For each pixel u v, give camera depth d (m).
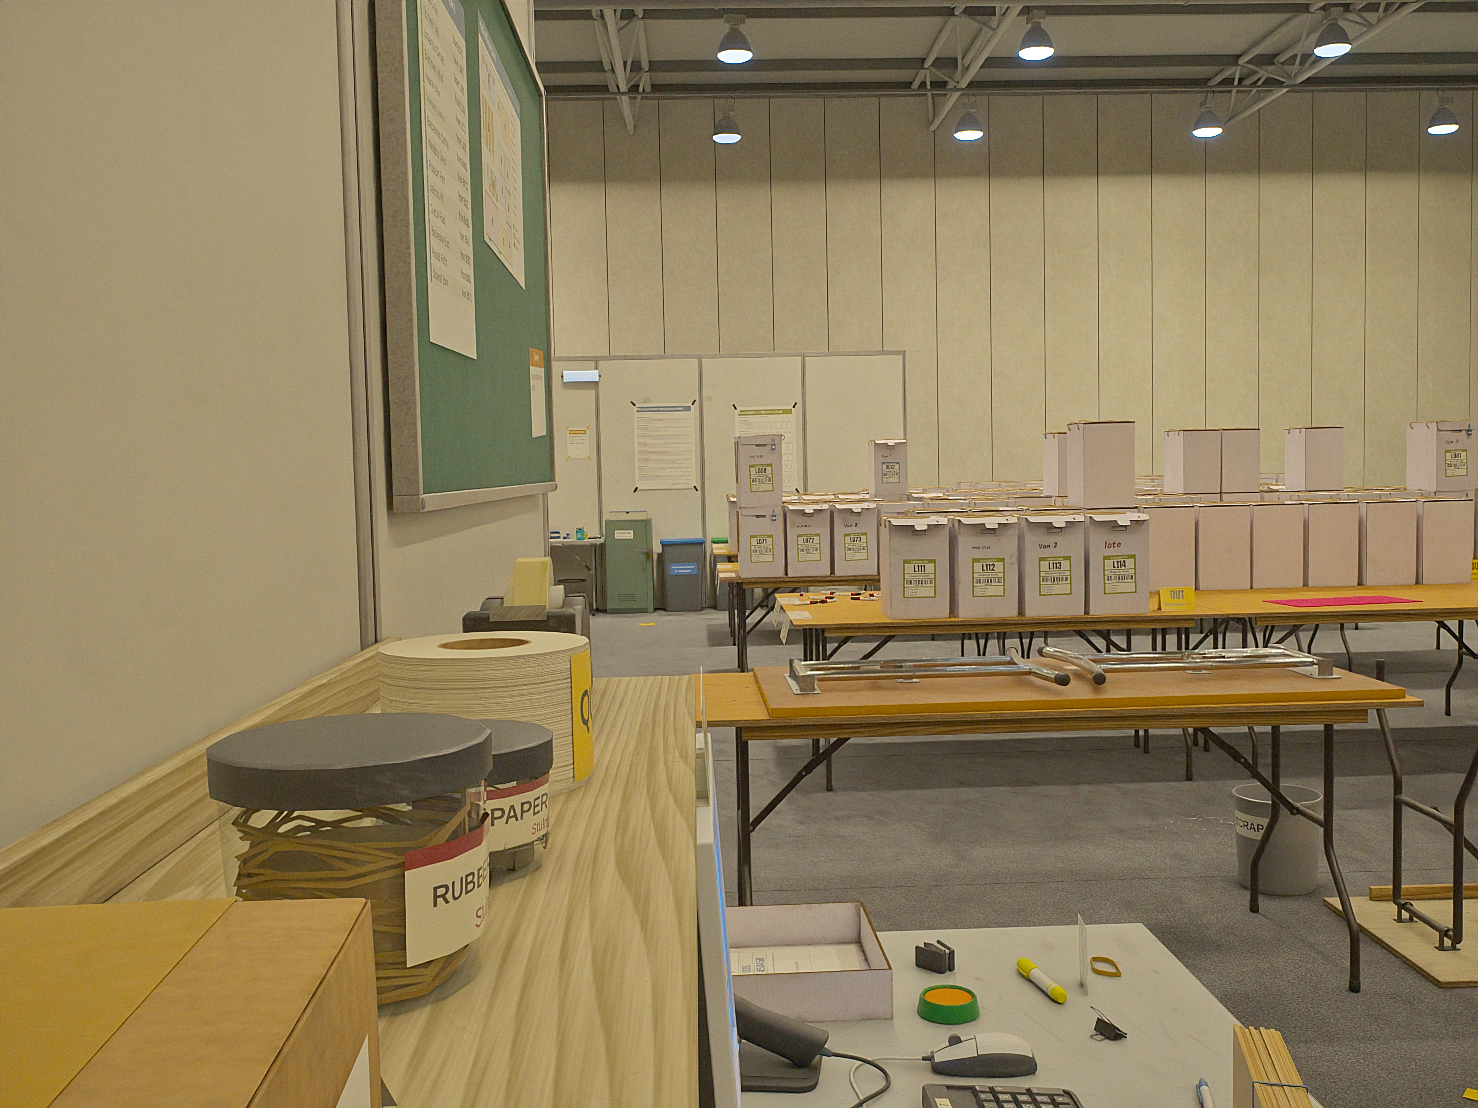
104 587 0.476
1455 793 5.510
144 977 0.176
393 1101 0.214
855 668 3.697
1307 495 8.236
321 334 0.764
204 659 0.571
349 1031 0.189
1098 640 10.410
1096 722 3.394
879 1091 1.414
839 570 8.116
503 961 0.375
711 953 0.951
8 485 0.411
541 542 1.830
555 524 13.454
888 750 6.570
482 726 0.372
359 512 0.834
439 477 1.011
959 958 1.805
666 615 12.842
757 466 8.077
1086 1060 1.490
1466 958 3.663
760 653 10.086
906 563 5.755
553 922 0.406
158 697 0.522
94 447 0.471
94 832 0.428
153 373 0.524
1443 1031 3.247
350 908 0.204
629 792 0.568
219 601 0.591
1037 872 4.570
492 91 1.333
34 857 0.389
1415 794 5.507
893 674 3.604
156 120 0.533
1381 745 6.446
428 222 0.988
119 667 0.487
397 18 0.893
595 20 22.568
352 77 0.833
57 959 0.183
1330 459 9.129
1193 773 5.956
